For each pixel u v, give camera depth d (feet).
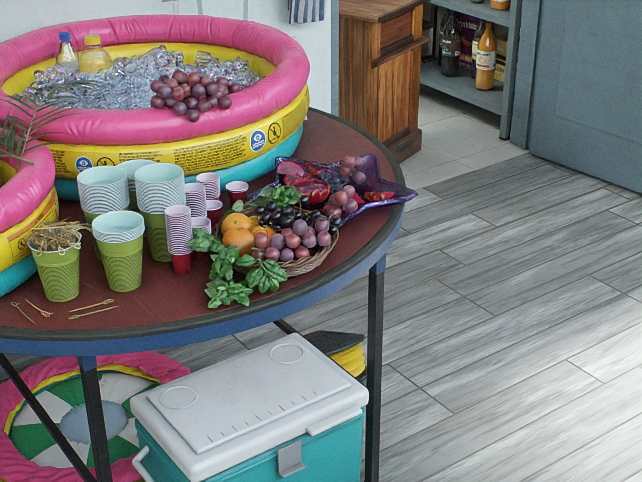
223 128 7.092
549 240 11.826
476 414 8.885
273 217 6.479
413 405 9.006
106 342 5.755
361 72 12.730
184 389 7.200
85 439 8.589
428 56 16.761
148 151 6.967
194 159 7.078
